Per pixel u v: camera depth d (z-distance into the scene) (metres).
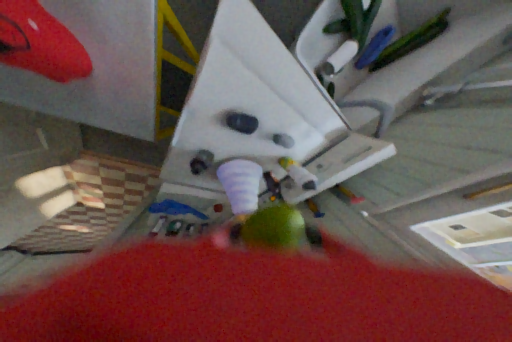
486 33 0.322
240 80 0.244
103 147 1.081
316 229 0.090
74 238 2.484
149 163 1.301
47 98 0.281
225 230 0.092
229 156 0.400
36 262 2.633
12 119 0.607
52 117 0.740
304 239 0.534
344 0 0.352
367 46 0.481
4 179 0.747
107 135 1.006
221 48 0.205
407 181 0.371
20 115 0.630
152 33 0.233
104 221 2.131
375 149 0.351
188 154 0.367
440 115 0.386
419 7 0.386
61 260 2.817
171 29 0.289
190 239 0.900
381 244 0.349
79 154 1.091
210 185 0.543
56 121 0.770
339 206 0.488
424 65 0.402
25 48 0.179
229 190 0.310
